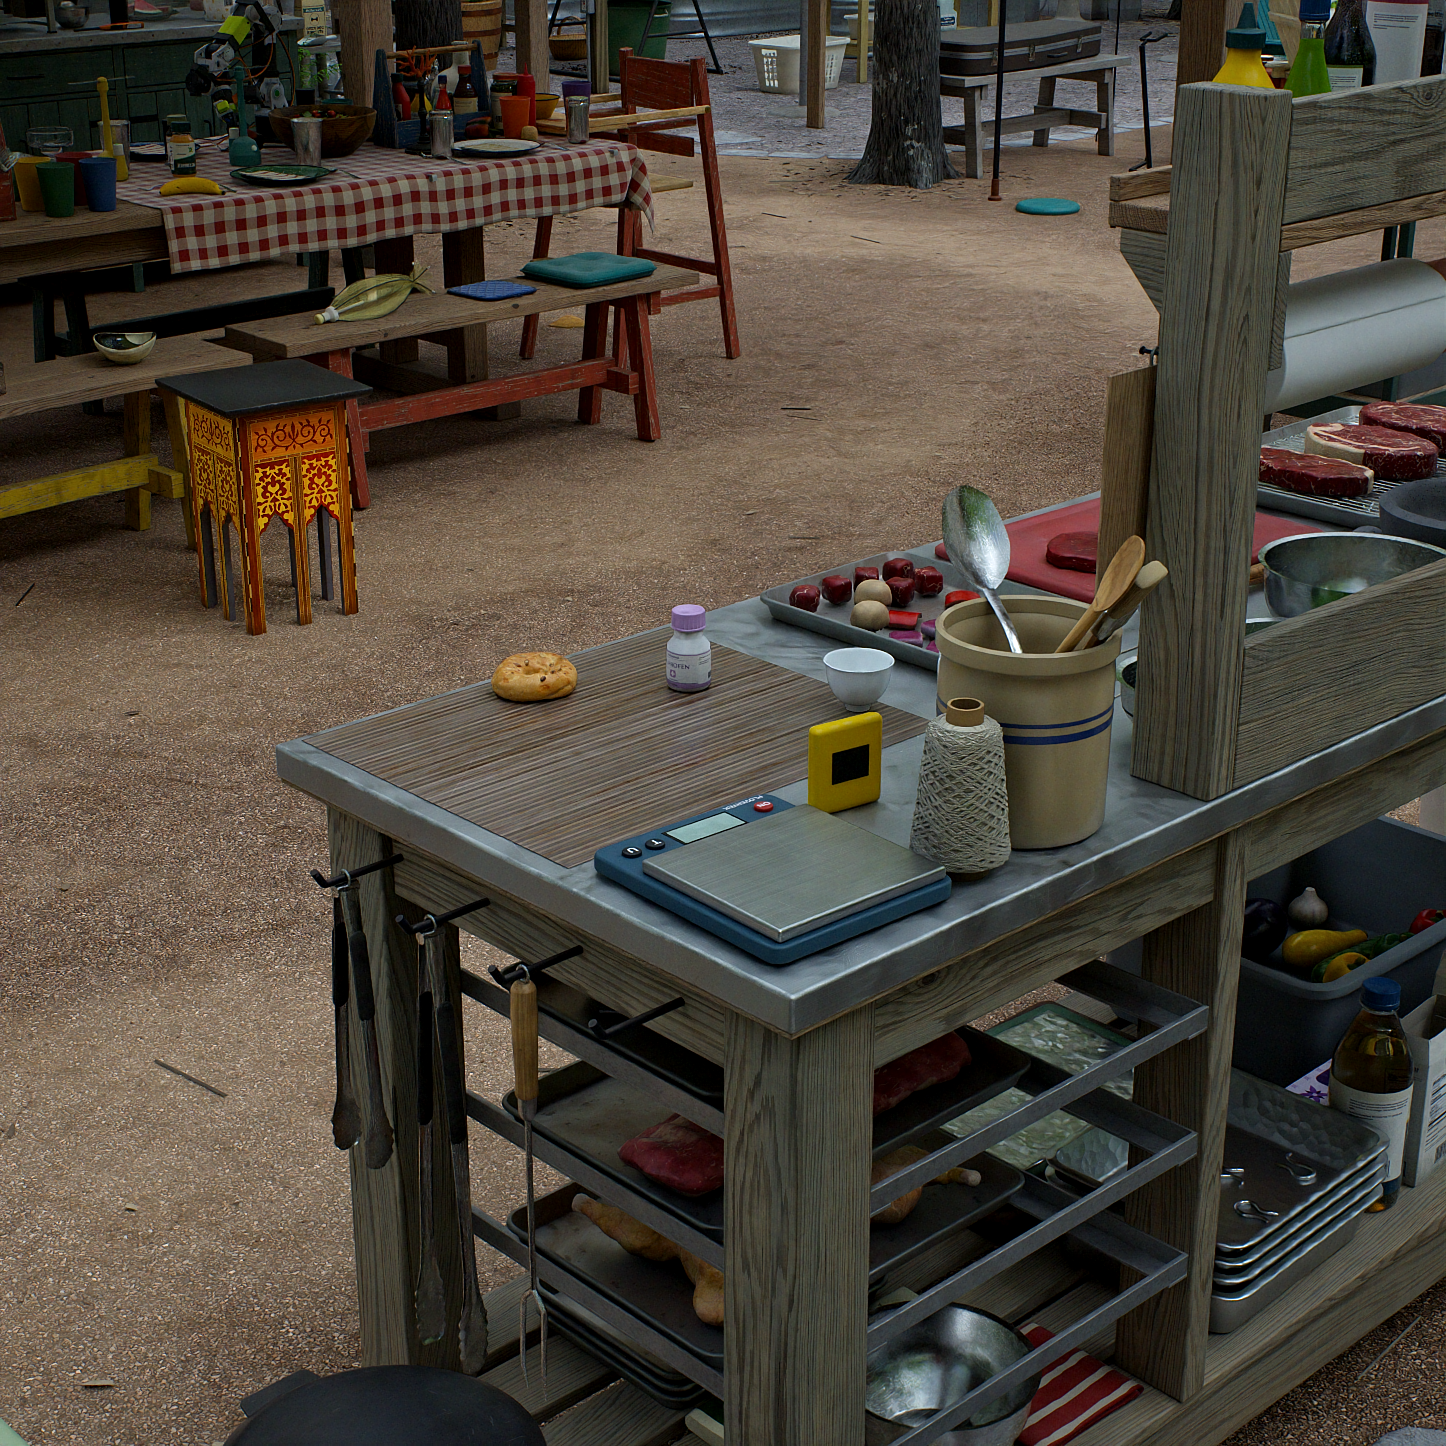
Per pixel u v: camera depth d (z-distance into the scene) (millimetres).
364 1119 2425
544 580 5653
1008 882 2021
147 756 4657
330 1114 3426
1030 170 11246
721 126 12598
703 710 2384
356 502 6169
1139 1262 2446
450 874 2216
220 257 6087
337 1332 2953
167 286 8798
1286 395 2177
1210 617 2118
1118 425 2096
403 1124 2389
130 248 5992
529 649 5214
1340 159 2040
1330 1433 2776
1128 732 2332
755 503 6236
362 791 2211
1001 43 10242
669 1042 2293
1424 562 2556
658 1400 2476
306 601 5348
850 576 2736
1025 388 7368
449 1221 2471
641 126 7278
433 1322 2327
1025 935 2082
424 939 2134
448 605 5487
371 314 6194
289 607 5474
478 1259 3095
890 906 1936
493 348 7879
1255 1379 2608
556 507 6205
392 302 6211
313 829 4338
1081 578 2732
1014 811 2062
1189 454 2089
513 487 6376
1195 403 2071
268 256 6174
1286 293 2039
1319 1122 2776
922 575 2689
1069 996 3296
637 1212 2271
